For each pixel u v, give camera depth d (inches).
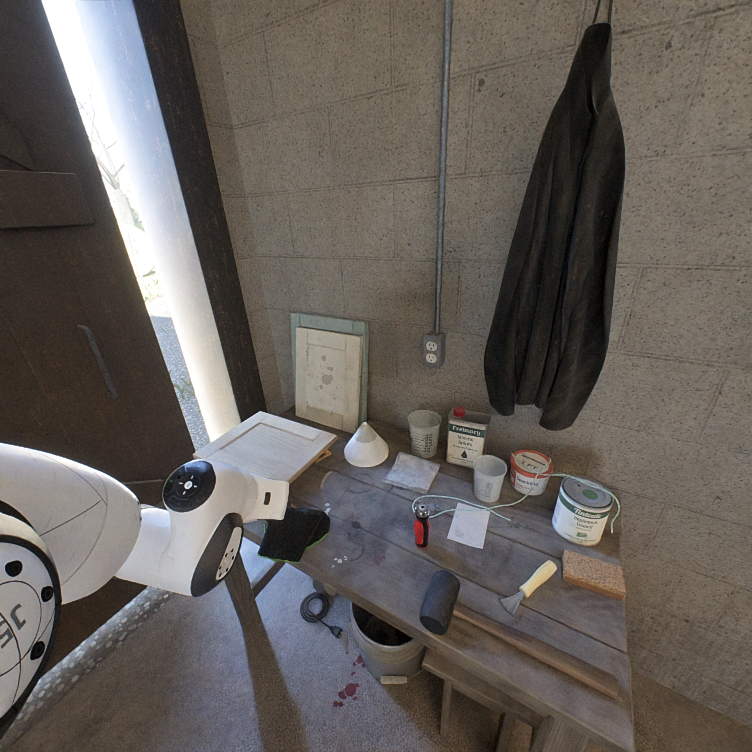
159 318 233.12
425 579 29.99
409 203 37.75
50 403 44.26
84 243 44.14
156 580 17.94
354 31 33.81
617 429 36.19
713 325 29.01
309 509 34.62
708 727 42.32
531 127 29.88
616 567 28.99
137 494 55.12
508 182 32.33
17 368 40.95
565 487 32.33
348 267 45.01
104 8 35.94
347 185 40.61
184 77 38.97
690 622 40.69
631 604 43.69
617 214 26.23
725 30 22.80
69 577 10.12
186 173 41.09
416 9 30.65
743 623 37.58
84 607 52.36
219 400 56.13
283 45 37.84
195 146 41.39
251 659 51.04
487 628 25.29
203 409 60.16
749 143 24.17
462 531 34.21
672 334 30.65
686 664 43.13
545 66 27.89
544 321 31.99
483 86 30.41
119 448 52.36
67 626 50.81
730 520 34.27
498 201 33.37
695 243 27.58
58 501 9.49
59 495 9.57
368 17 32.75
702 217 26.80
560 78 27.73
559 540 32.82
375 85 34.78
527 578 29.67
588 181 26.33
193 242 43.67
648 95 25.69
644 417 34.43
